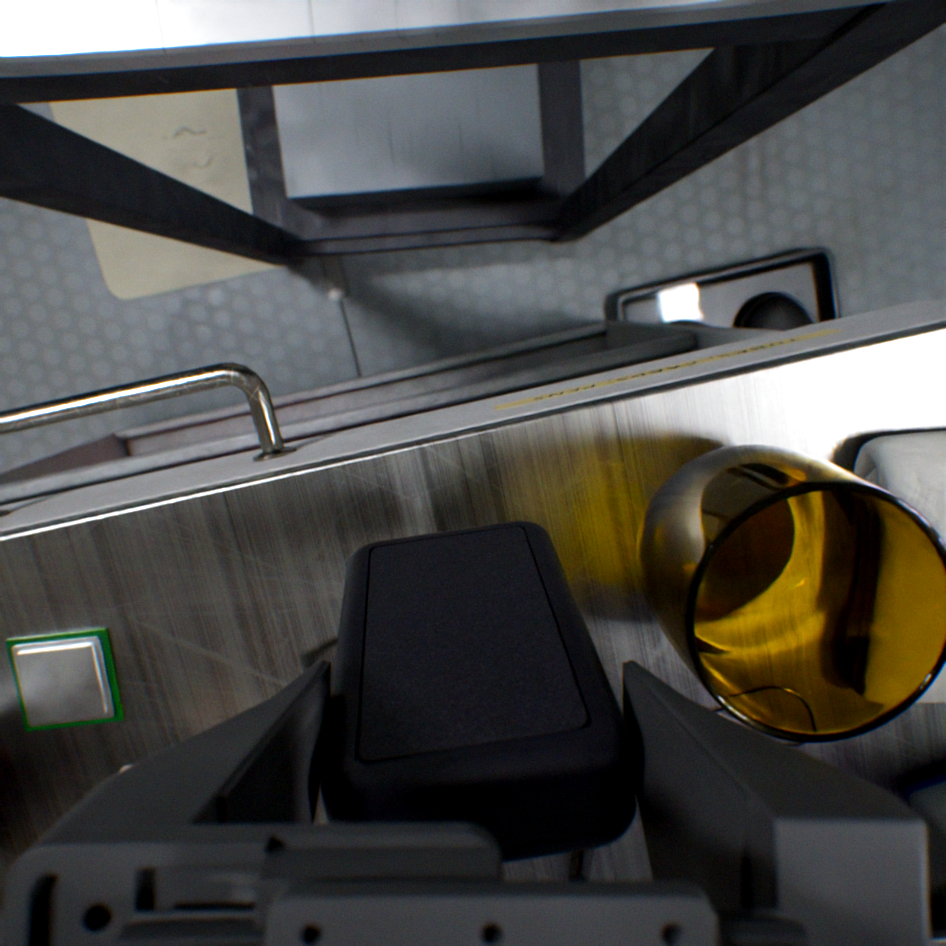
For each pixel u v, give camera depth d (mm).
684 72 1166
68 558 308
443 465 304
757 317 1189
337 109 931
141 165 590
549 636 193
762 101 388
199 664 318
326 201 998
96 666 312
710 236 1211
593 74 1164
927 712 328
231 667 318
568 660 186
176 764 126
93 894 102
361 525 308
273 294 1215
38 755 324
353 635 203
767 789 118
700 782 135
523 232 1070
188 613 313
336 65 283
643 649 320
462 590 217
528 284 1219
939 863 322
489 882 93
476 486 306
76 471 757
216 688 320
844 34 295
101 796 115
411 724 170
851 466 307
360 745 166
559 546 311
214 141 1170
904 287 1231
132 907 102
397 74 299
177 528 307
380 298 1219
